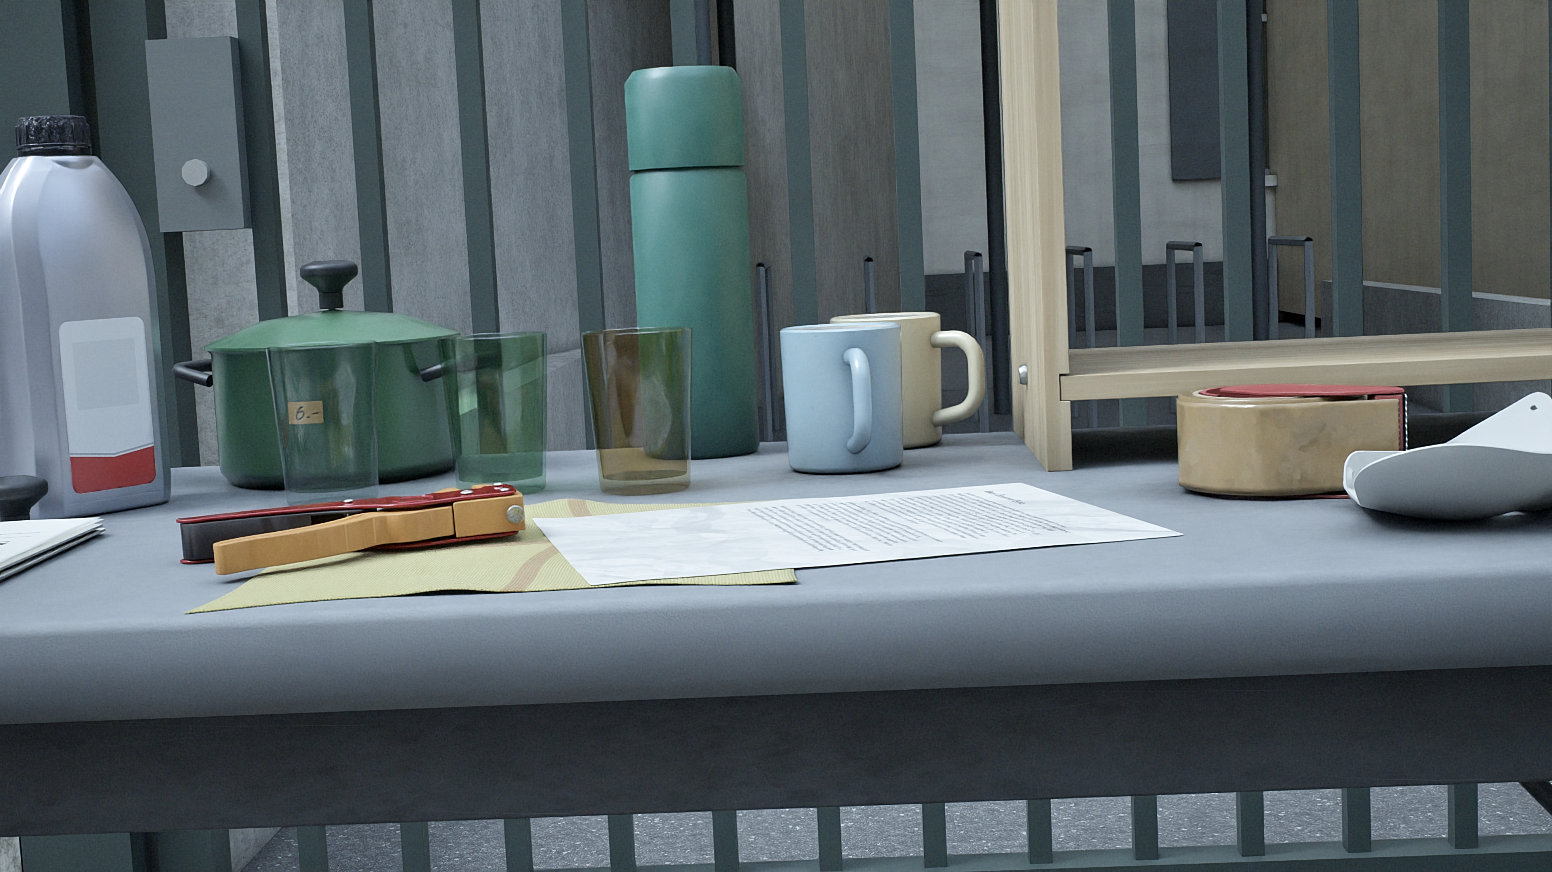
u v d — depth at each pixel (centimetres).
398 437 126.3
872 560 88.1
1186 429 103.9
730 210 131.3
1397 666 82.0
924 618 81.8
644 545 95.5
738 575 86.0
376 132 209.0
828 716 86.5
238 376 125.5
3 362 114.8
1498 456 86.1
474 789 87.3
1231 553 86.3
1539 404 101.3
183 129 206.5
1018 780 86.5
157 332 120.9
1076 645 81.7
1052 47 114.5
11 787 88.0
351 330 125.7
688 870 218.0
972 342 130.8
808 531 97.3
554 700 83.3
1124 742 86.2
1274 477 100.8
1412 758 85.9
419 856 216.8
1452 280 206.8
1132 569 83.5
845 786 86.8
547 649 82.4
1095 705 86.1
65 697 83.3
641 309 132.9
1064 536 92.3
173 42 205.6
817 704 86.5
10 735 87.7
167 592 89.1
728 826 215.4
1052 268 115.9
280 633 82.7
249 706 83.4
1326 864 211.9
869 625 81.9
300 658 82.8
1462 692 85.5
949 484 113.5
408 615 82.5
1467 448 86.1
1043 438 118.7
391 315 130.1
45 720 84.1
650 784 87.1
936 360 133.0
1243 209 206.7
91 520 108.1
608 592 83.9
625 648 82.3
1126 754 86.3
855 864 217.4
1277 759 86.1
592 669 82.4
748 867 218.1
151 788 87.8
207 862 215.8
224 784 87.7
